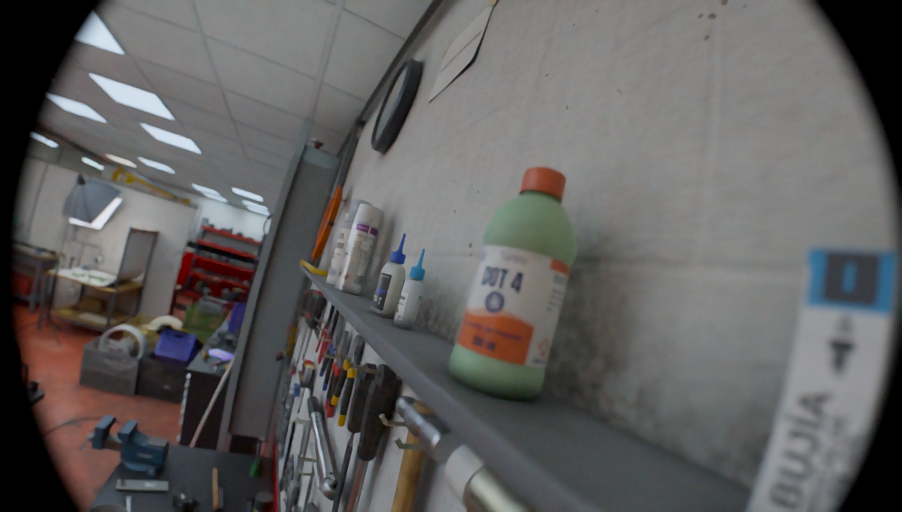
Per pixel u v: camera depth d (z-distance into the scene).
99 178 4.231
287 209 1.735
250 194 6.085
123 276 3.935
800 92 0.135
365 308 0.471
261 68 1.531
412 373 0.206
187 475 1.245
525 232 0.191
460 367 0.196
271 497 1.077
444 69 0.710
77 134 4.152
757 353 0.134
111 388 2.810
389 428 0.403
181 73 1.702
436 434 0.254
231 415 1.647
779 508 0.070
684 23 0.206
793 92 0.138
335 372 0.651
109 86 2.030
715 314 0.155
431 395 0.179
